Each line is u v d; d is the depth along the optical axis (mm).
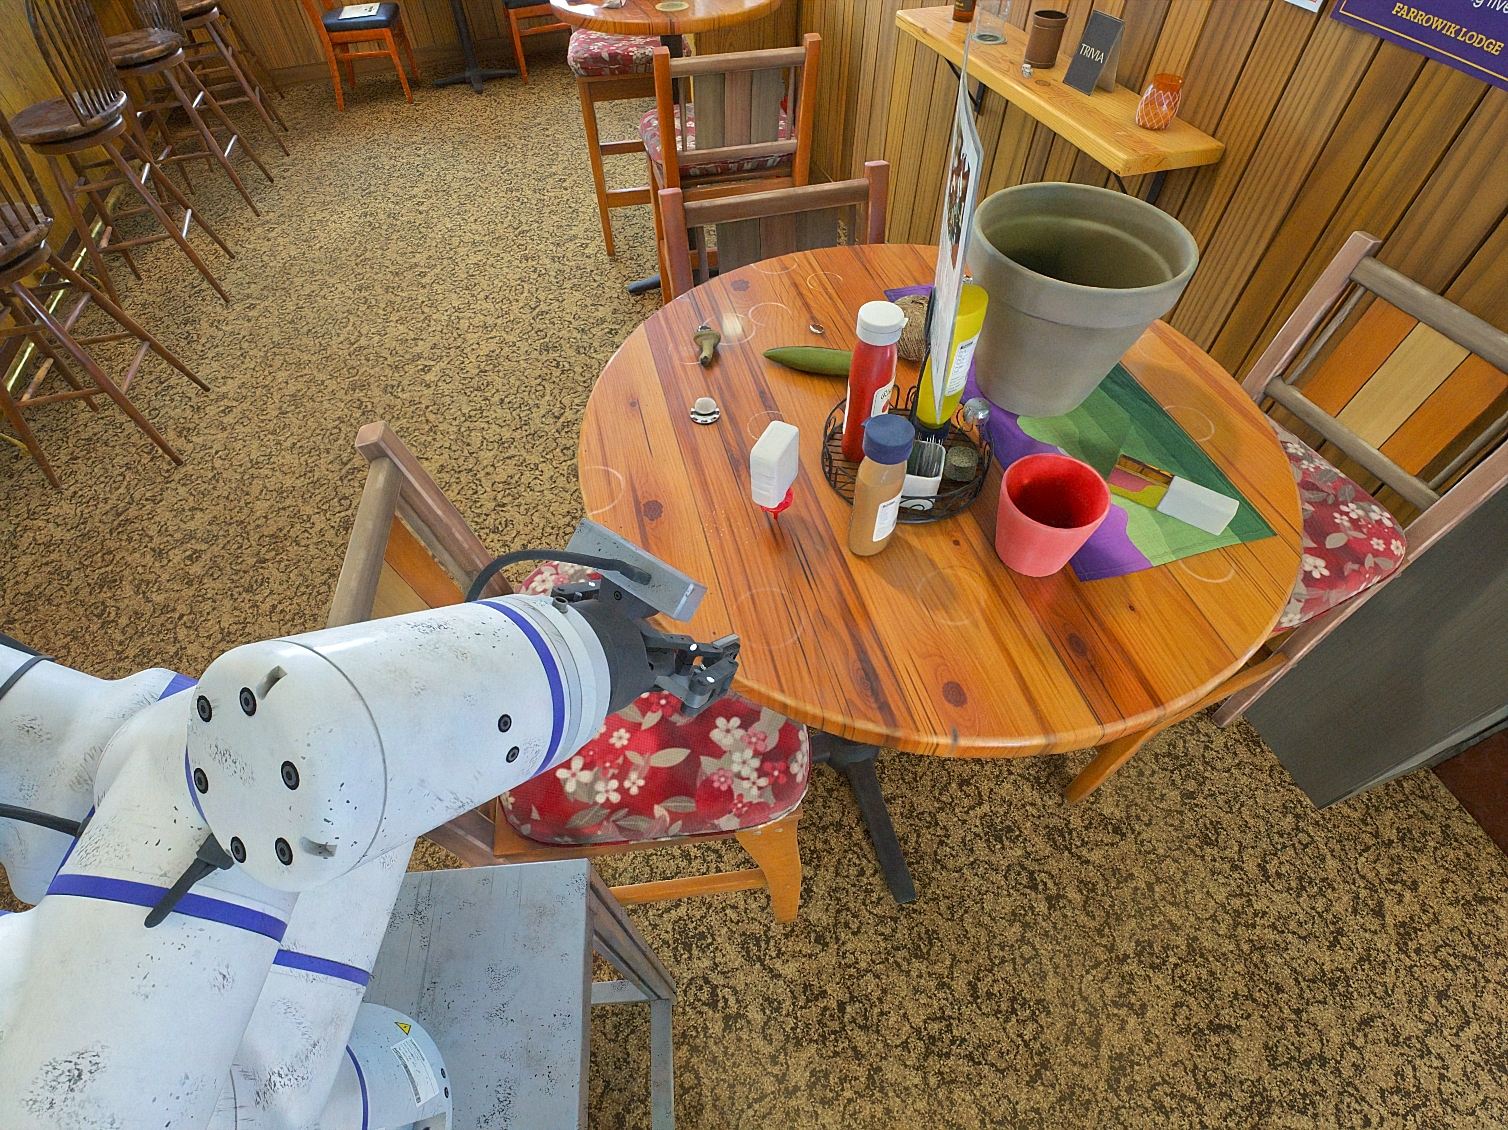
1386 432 1181
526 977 630
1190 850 1581
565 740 362
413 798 276
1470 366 1056
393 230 3400
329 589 2068
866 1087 1325
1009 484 733
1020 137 2044
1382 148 1168
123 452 2453
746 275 1129
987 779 1693
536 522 2217
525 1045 598
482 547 1072
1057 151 1917
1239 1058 1336
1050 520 779
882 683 679
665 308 1074
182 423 2543
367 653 280
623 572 399
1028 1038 1368
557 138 4038
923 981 1434
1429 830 1592
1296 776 1667
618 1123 1295
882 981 1435
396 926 656
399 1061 543
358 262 3219
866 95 2846
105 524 2242
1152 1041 1359
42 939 272
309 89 4675
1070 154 1874
